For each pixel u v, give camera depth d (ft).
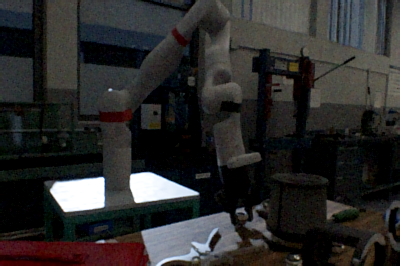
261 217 3.299
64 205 3.135
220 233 2.845
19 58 7.466
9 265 1.554
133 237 2.714
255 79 11.627
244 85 11.323
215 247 2.555
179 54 3.466
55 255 1.620
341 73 14.987
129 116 3.774
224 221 3.151
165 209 3.479
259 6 11.673
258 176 10.456
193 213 3.657
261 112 10.259
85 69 8.411
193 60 10.342
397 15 18.102
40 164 6.229
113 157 3.707
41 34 7.628
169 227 2.958
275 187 2.565
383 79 17.601
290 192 2.464
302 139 11.296
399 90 18.925
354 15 15.547
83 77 8.397
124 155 3.747
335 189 12.049
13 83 7.437
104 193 3.607
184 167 7.659
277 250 2.529
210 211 8.289
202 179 8.041
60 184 3.973
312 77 10.903
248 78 11.412
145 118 8.112
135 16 9.119
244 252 2.437
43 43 7.640
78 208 3.054
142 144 8.897
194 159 7.817
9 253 1.614
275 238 2.585
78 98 8.280
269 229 2.581
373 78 16.895
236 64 11.012
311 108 13.809
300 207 2.436
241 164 2.720
